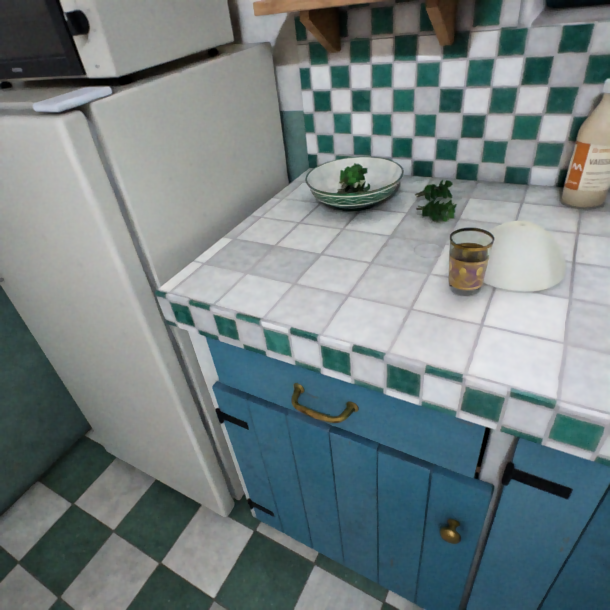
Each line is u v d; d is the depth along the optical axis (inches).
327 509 37.93
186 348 37.21
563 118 32.17
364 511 34.71
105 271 30.57
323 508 38.22
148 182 29.93
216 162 35.51
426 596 38.08
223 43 34.44
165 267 33.04
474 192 36.13
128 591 46.72
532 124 33.36
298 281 28.93
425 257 29.30
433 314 24.56
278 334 25.86
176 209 32.75
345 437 30.04
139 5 27.33
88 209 27.10
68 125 24.25
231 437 39.28
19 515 55.55
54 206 28.94
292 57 40.17
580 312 23.19
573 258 27.10
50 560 50.47
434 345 22.61
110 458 60.75
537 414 19.65
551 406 19.01
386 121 38.75
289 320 25.77
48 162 26.32
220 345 31.08
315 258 30.99
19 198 30.70
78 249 30.69
